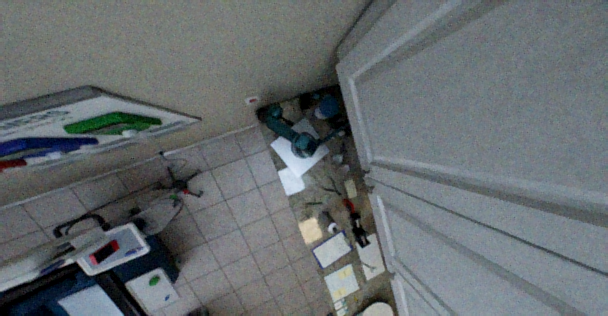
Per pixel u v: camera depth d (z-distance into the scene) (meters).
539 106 0.161
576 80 0.138
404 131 0.330
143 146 0.919
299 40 0.369
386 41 0.294
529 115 0.169
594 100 0.133
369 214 1.282
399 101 0.315
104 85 0.294
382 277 1.427
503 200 0.215
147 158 1.485
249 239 2.037
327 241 1.228
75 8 0.164
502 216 0.223
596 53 0.126
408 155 0.344
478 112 0.207
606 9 0.117
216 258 1.980
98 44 0.211
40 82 0.239
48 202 1.524
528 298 0.230
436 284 0.411
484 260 0.275
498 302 0.274
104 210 1.636
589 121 0.139
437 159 0.284
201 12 0.216
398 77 0.298
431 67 0.240
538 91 0.158
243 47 0.324
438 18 0.216
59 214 1.558
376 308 1.362
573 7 0.128
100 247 0.894
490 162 0.214
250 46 0.328
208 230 1.904
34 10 0.154
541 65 0.151
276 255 2.160
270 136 1.009
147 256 1.485
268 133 1.004
